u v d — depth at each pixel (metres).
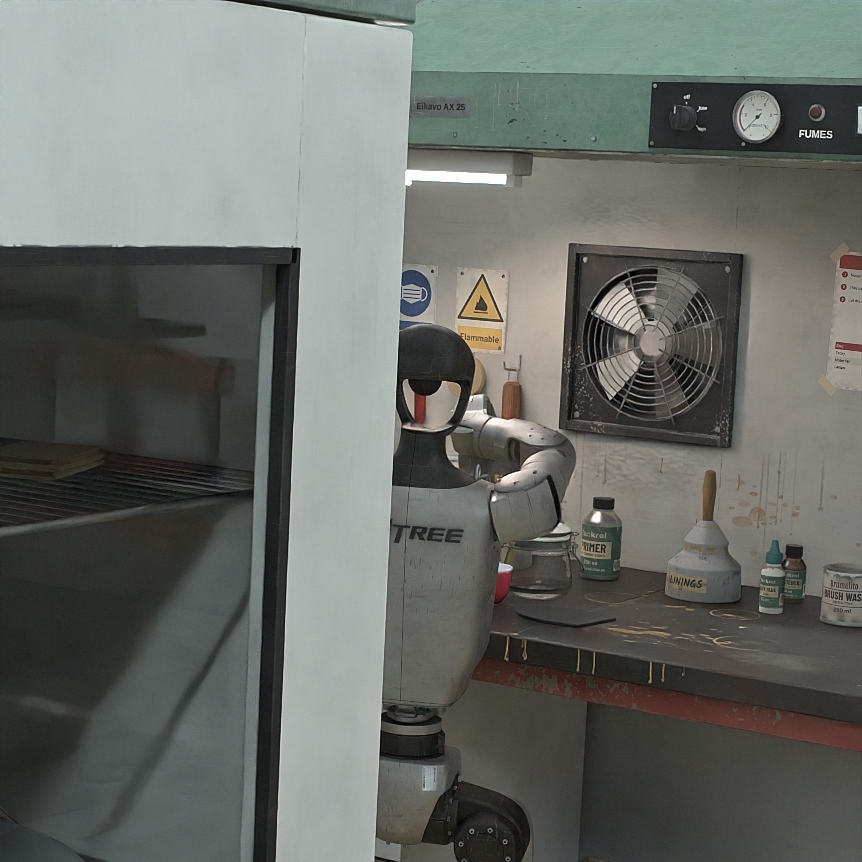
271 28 1.503
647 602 3.247
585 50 3.067
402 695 2.765
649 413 3.562
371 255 1.637
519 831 2.794
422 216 3.701
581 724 3.568
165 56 1.410
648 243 3.476
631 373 3.523
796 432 3.362
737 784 3.538
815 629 3.102
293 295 1.555
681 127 2.918
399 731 2.788
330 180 1.582
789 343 3.358
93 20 1.348
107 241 1.381
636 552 3.526
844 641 3.025
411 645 2.751
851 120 2.810
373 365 1.654
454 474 2.747
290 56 1.525
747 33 2.973
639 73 2.974
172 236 1.435
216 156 1.466
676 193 3.443
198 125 1.446
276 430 1.566
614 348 3.515
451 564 2.724
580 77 3.021
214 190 1.468
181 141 1.433
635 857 3.648
